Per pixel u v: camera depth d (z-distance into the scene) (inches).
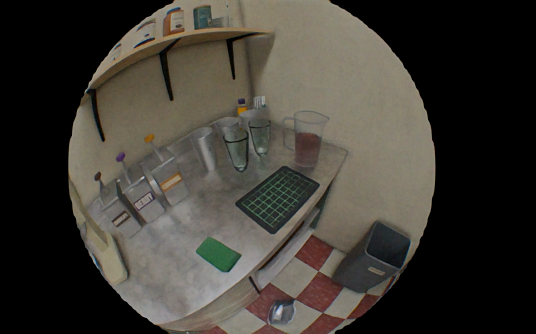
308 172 25.26
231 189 24.21
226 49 28.20
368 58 15.13
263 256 15.85
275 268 39.86
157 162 19.14
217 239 17.96
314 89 27.13
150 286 12.08
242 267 15.02
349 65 19.02
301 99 30.55
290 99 32.46
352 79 20.31
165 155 20.21
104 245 13.04
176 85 25.00
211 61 27.49
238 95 36.56
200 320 15.82
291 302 30.48
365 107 21.38
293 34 22.04
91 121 14.13
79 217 8.43
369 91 19.07
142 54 13.63
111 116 17.72
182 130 30.16
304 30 19.93
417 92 8.41
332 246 47.01
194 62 25.10
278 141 33.23
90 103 12.13
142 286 11.69
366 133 23.75
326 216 42.68
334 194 36.85
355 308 23.47
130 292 9.88
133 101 20.11
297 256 46.99
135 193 16.87
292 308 29.51
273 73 31.35
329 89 24.87
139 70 18.02
